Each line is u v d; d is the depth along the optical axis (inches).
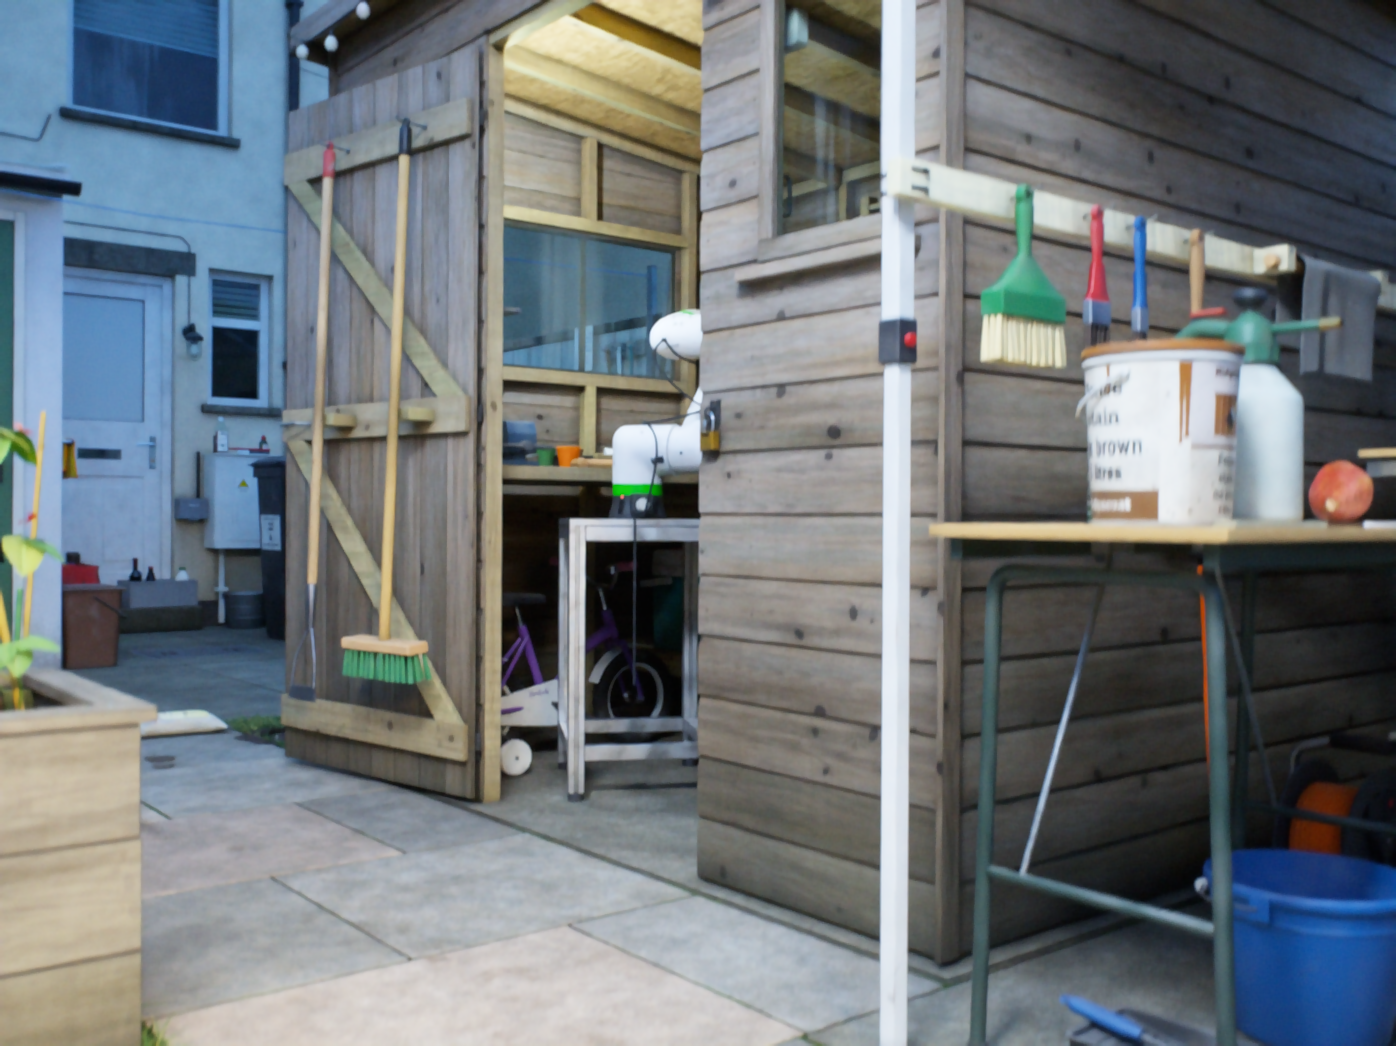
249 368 376.87
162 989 78.94
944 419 82.40
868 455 88.78
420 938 88.83
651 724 148.33
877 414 88.02
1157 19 98.41
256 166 338.95
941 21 82.68
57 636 233.45
